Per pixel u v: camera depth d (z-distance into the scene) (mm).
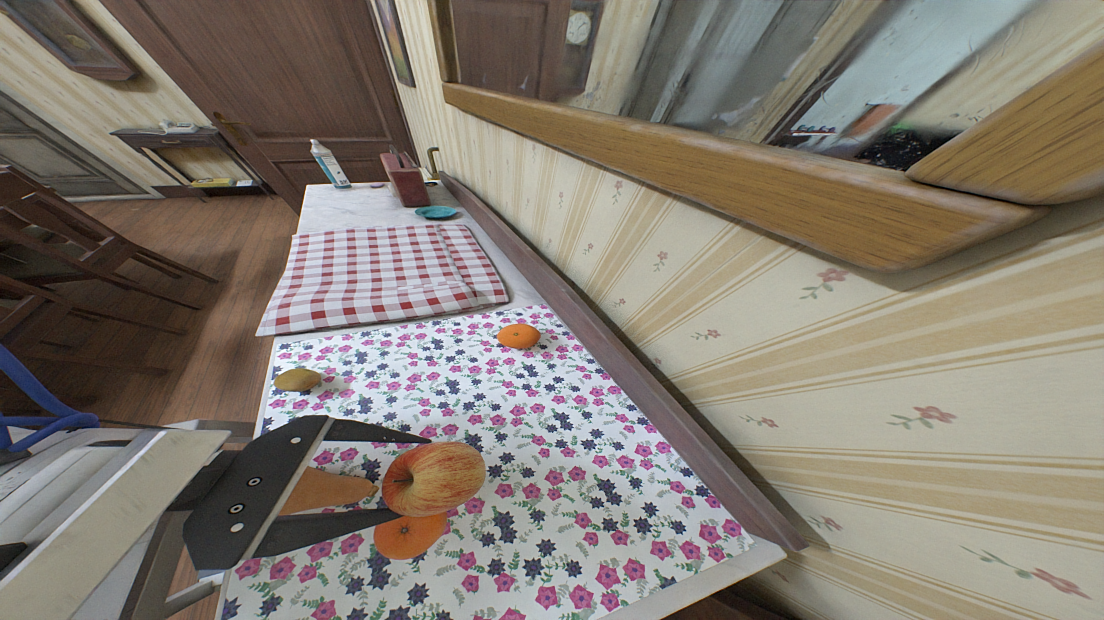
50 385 1173
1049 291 125
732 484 290
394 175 815
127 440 171
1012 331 137
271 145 1669
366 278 604
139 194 2637
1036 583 163
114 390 1169
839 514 253
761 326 247
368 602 249
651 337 395
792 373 240
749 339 263
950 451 173
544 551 281
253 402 1156
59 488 129
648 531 297
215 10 1175
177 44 1232
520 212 646
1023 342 135
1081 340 123
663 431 370
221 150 2448
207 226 2300
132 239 2092
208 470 176
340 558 270
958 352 154
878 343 183
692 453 331
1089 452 131
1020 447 149
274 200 2776
